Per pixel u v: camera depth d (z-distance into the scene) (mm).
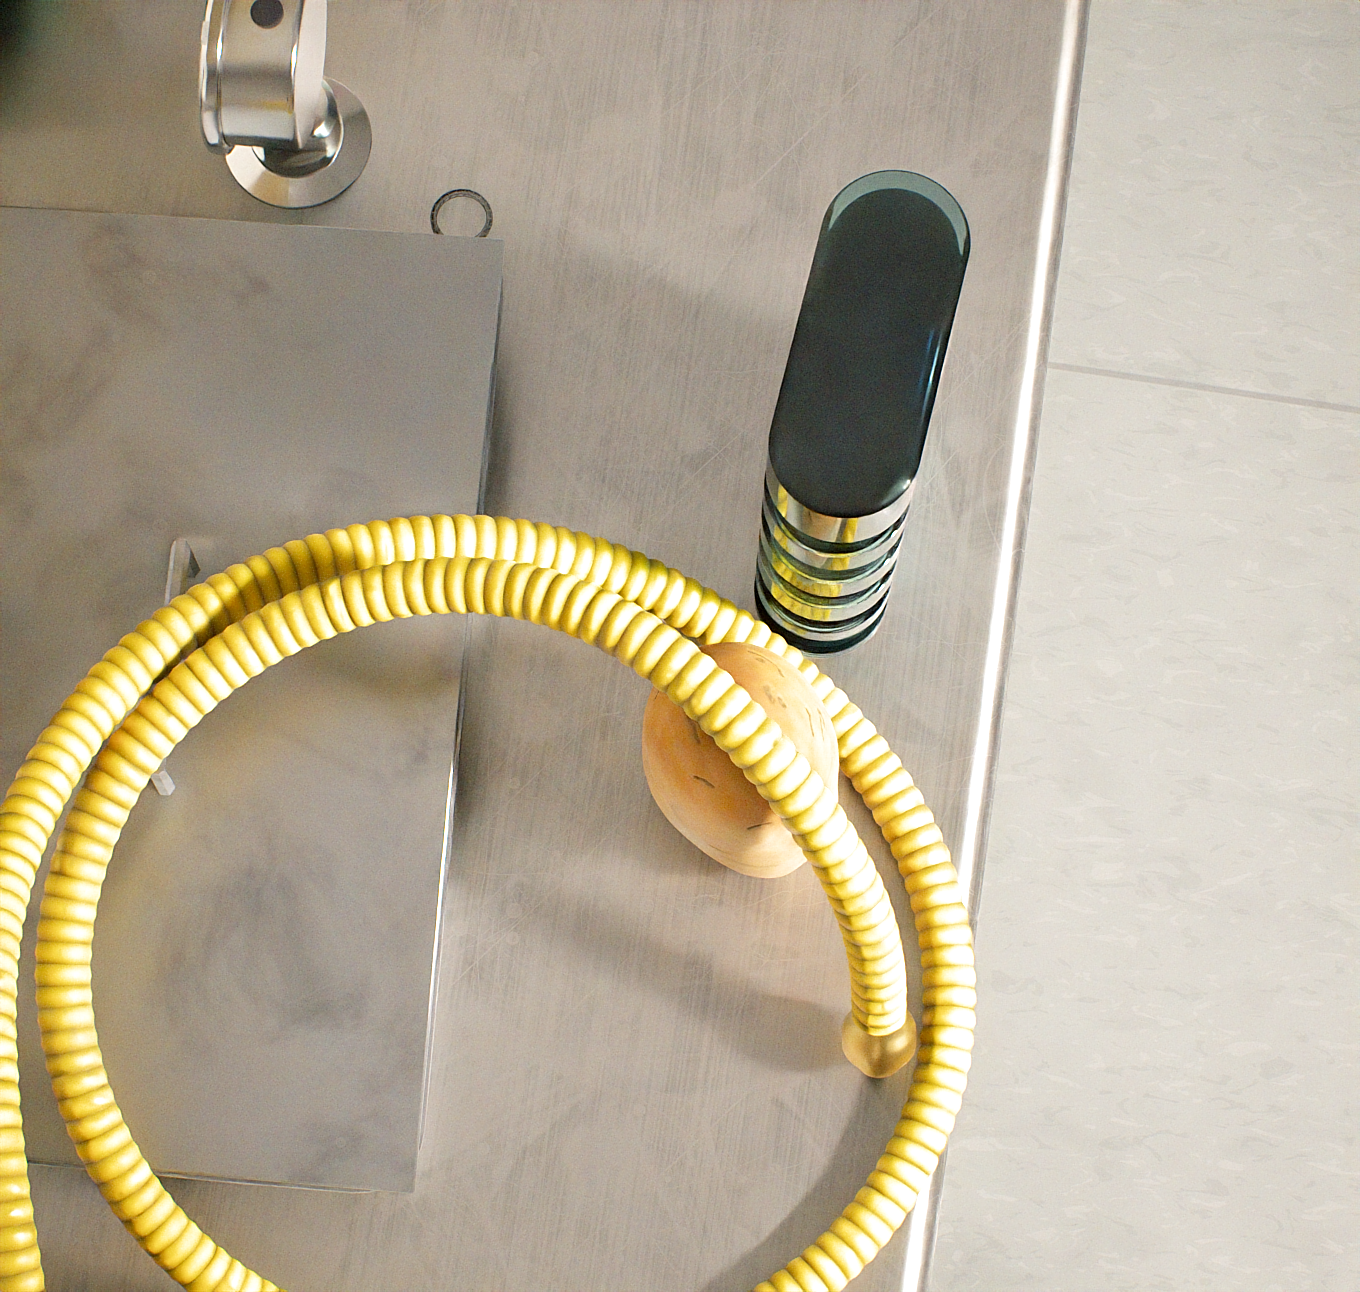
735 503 1140
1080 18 1191
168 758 1065
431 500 1088
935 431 1147
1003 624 1132
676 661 996
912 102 1178
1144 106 2170
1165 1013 2017
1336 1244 1981
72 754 1009
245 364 1100
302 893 1054
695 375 1151
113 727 1023
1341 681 2071
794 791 999
